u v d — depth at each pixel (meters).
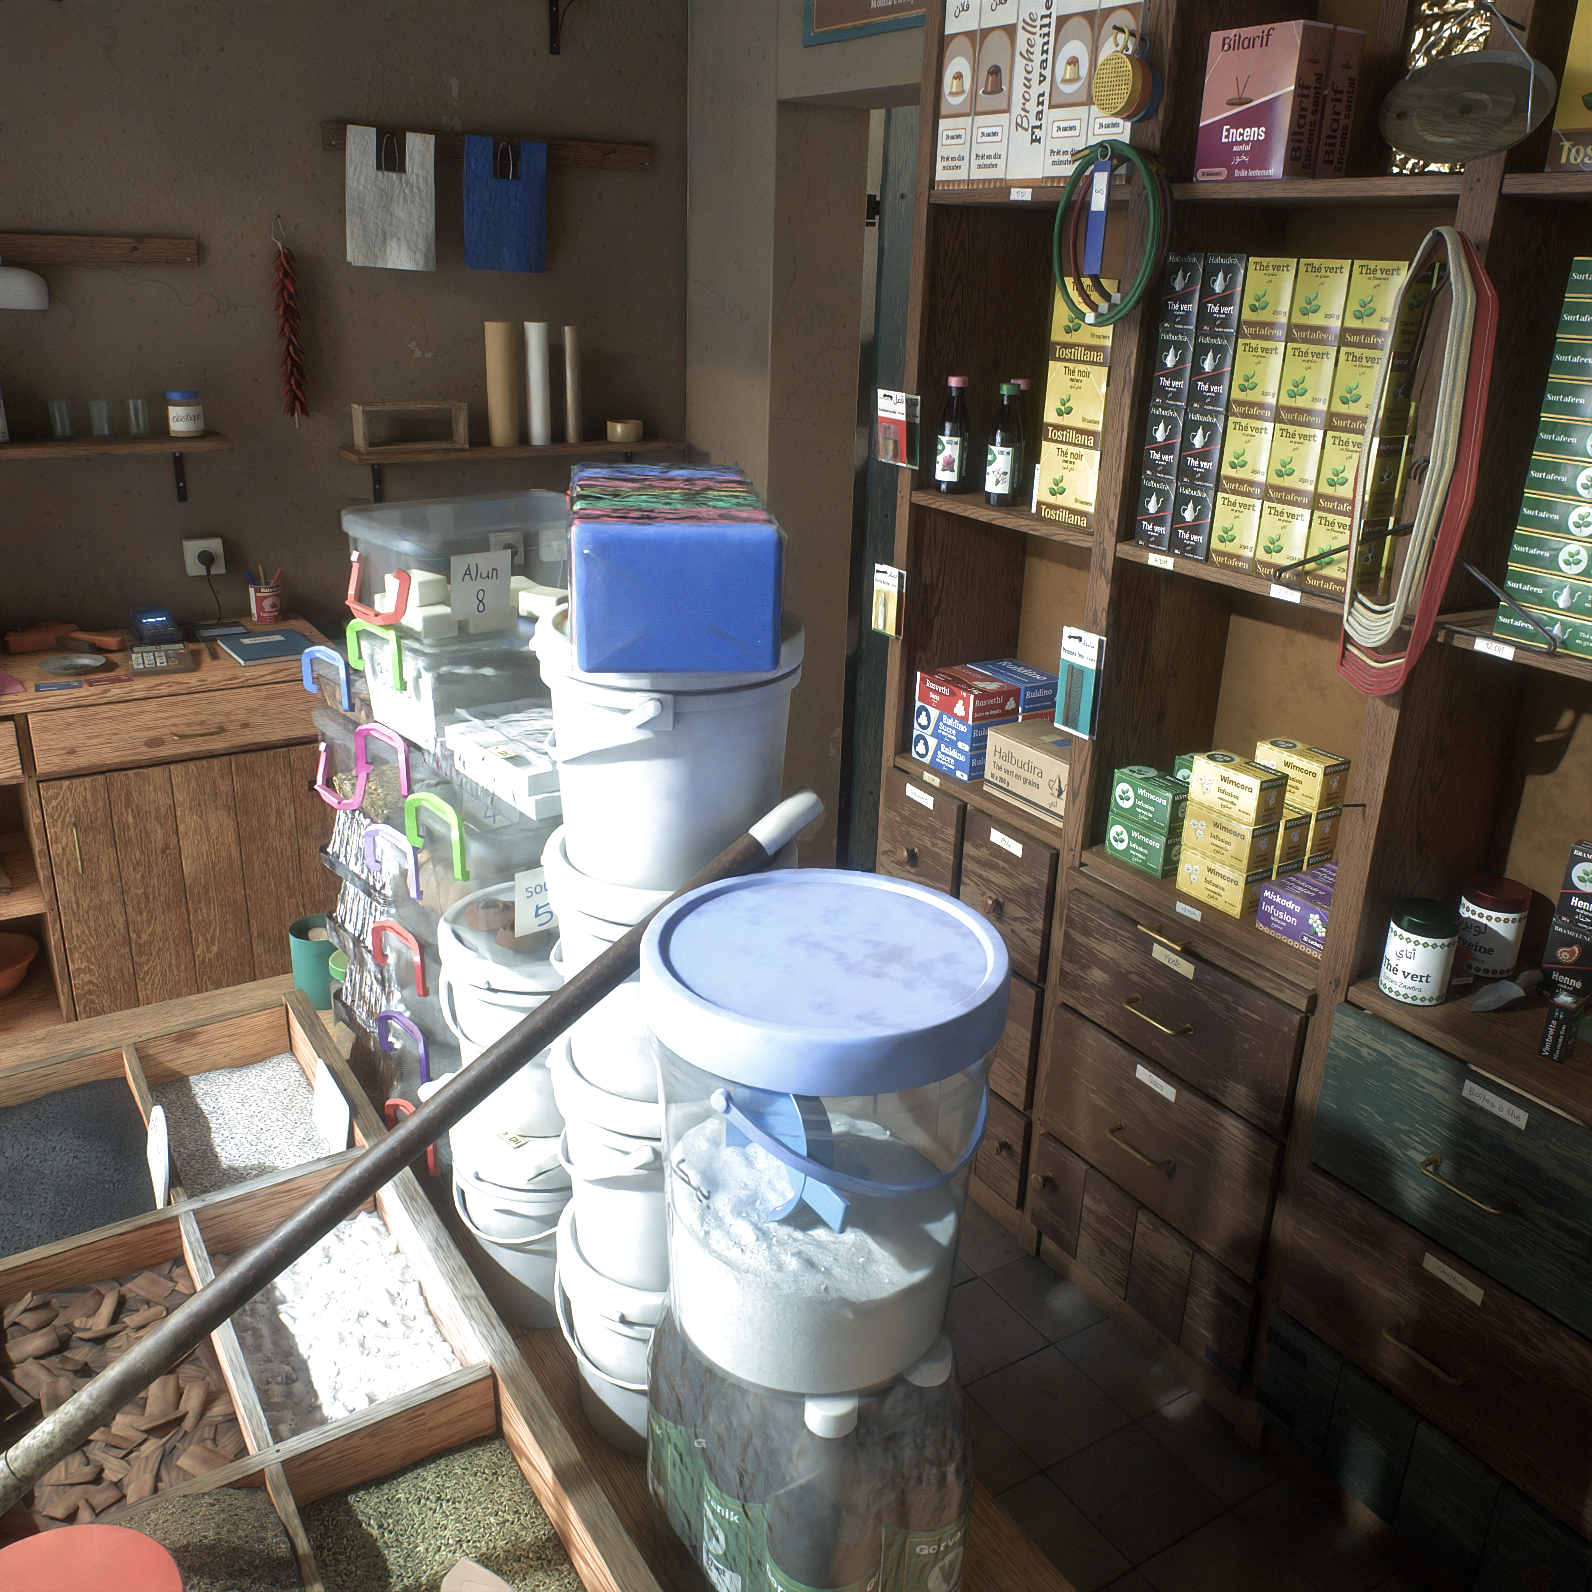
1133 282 2.077
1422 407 1.694
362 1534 1.063
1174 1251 2.309
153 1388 1.159
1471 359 1.598
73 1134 1.417
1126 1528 2.106
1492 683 1.937
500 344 3.494
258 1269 0.903
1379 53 2.003
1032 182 2.236
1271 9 2.045
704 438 3.887
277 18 3.124
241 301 3.264
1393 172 1.720
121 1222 1.306
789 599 3.802
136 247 3.047
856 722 4.085
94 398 3.167
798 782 4.014
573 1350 1.190
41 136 2.963
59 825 2.931
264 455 3.395
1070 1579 2.021
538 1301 1.328
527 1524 1.071
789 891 0.981
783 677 0.998
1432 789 1.940
